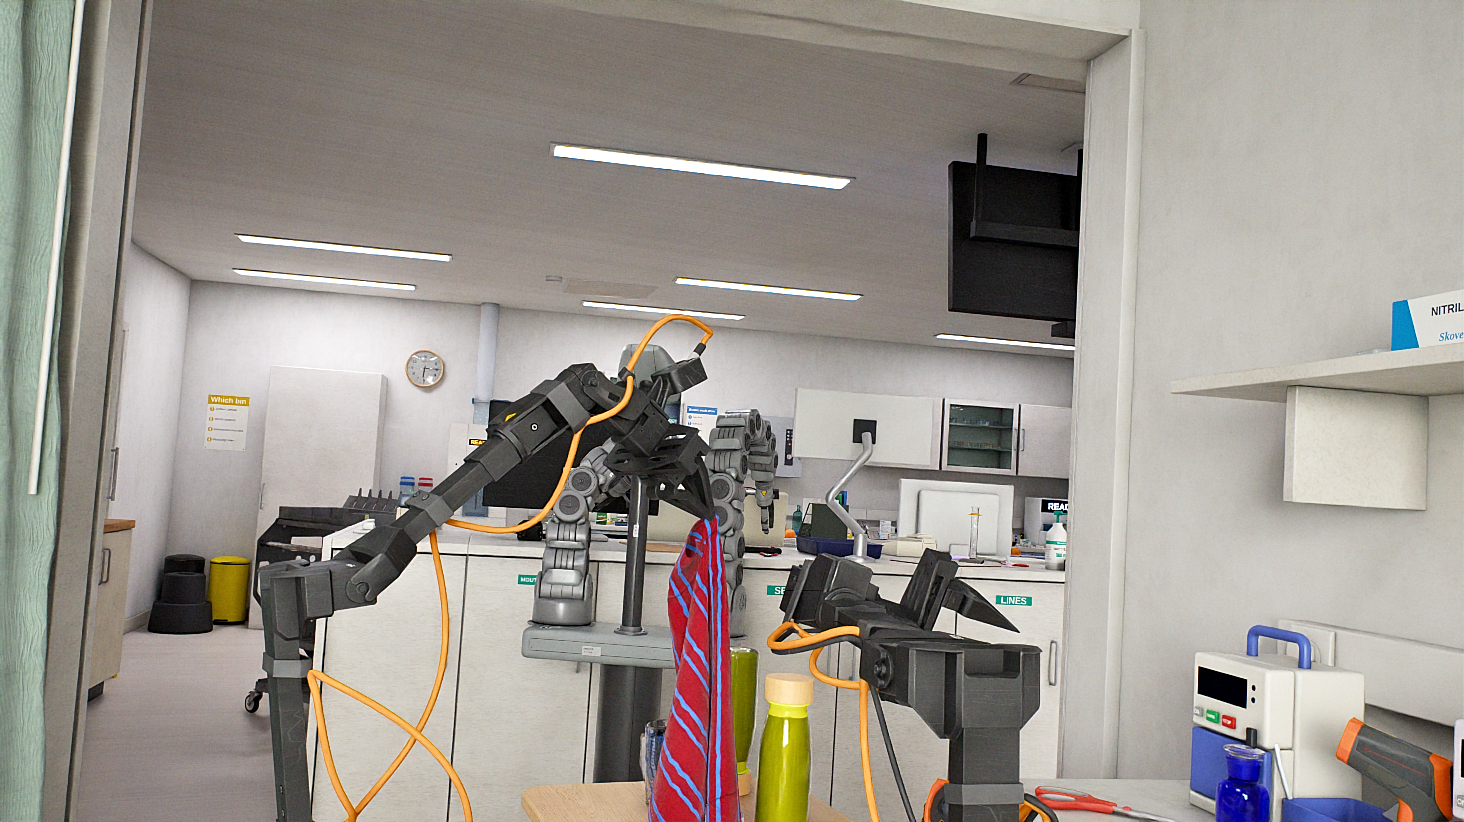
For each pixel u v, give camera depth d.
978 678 0.741
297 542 8.510
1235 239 1.942
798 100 3.932
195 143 4.957
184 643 7.629
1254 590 1.829
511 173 5.133
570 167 4.972
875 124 4.138
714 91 3.893
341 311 9.121
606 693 3.054
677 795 1.184
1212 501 1.952
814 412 3.804
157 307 8.087
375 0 3.301
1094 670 2.223
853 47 2.445
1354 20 1.702
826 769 3.661
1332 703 1.400
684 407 9.277
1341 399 1.486
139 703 5.759
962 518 4.625
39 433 1.721
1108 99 2.329
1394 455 1.498
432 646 3.432
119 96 1.959
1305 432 1.473
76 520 1.903
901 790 0.850
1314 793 1.389
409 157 4.970
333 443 8.595
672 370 1.222
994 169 4.299
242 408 8.933
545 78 3.868
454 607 3.451
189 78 4.095
